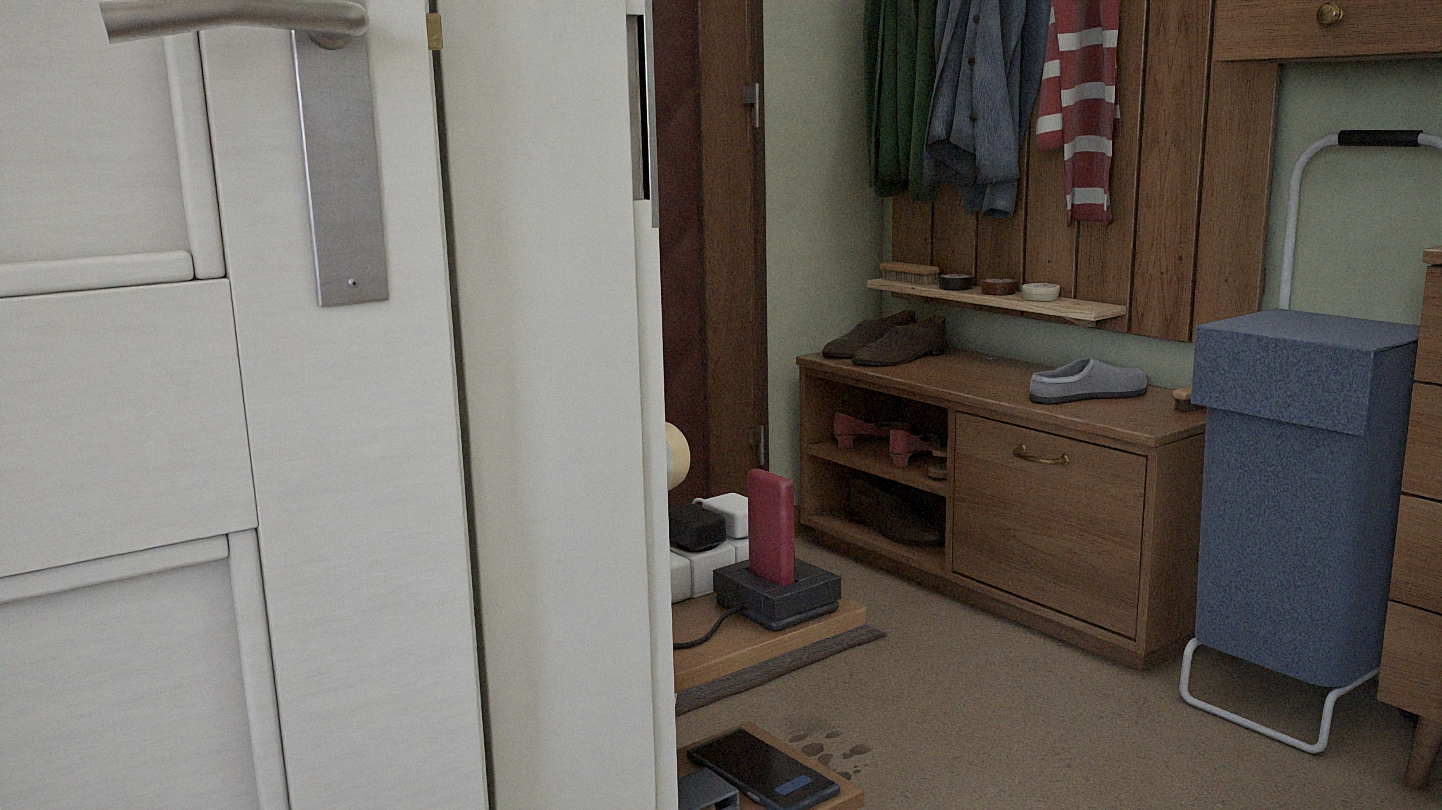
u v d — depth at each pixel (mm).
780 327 2791
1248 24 1871
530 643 858
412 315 710
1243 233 2171
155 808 699
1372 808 1758
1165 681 2152
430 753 769
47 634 650
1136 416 2170
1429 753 1778
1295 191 2021
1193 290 2277
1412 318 1996
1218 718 2021
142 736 687
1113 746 1941
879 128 2623
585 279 833
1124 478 2116
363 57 663
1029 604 2335
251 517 681
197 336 647
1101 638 2212
